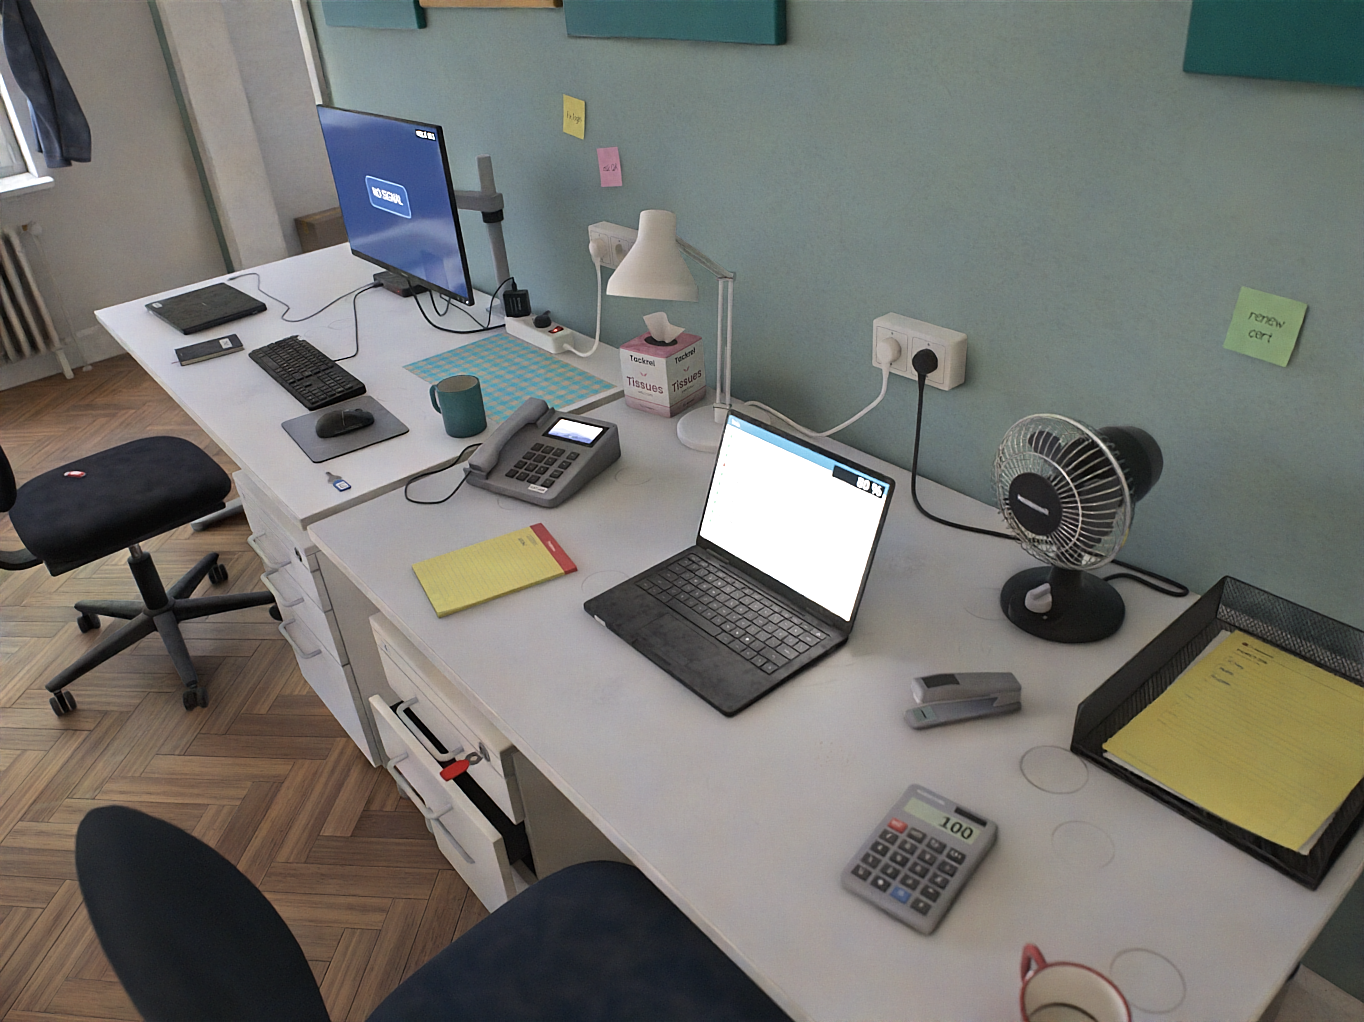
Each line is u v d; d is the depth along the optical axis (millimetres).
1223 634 1218
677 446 1767
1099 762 1064
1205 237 1157
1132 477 1164
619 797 1076
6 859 1998
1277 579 1249
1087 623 1233
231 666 2500
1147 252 1220
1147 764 1048
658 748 1135
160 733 2302
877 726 1138
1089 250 1280
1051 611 1249
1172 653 1190
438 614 1378
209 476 2350
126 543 2225
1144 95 1148
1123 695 1148
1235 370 1190
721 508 1428
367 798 2083
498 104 2265
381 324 2442
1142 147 1174
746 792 1069
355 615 1937
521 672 1268
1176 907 904
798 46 1523
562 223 2247
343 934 1797
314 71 2959
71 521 2198
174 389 2188
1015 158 1312
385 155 2096
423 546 1545
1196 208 1152
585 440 1693
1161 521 1350
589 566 1463
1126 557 1417
